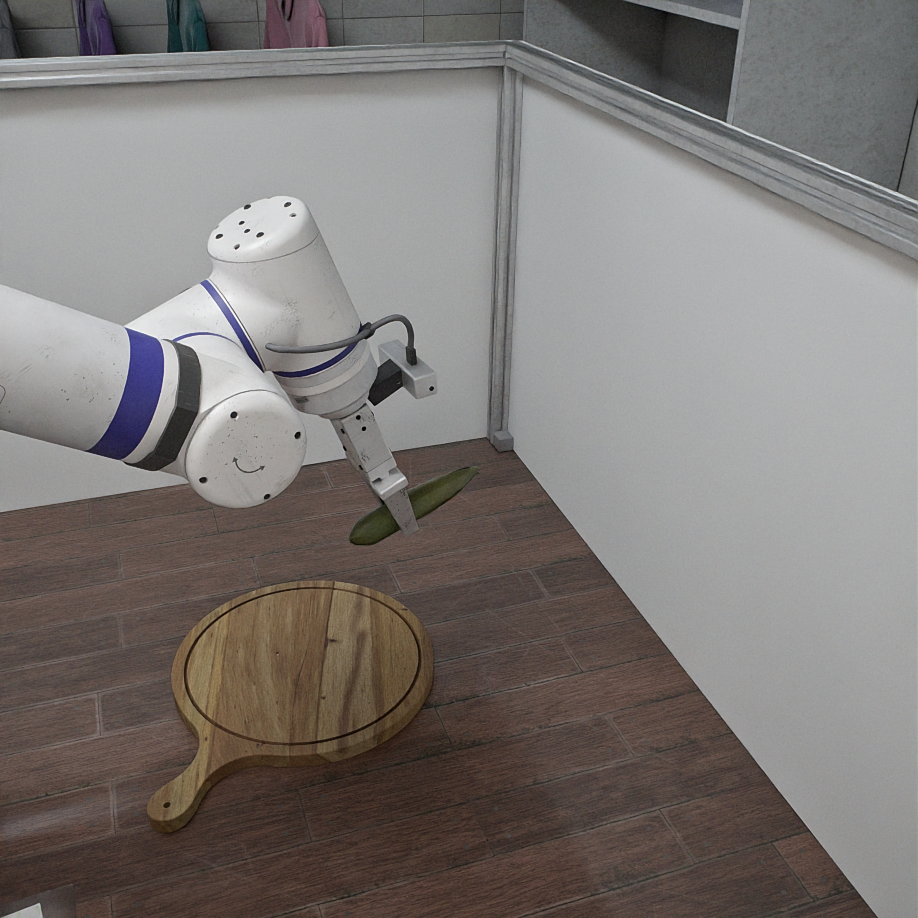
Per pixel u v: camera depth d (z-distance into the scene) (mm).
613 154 1323
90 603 1451
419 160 1594
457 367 1792
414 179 1606
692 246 1177
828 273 961
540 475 1736
